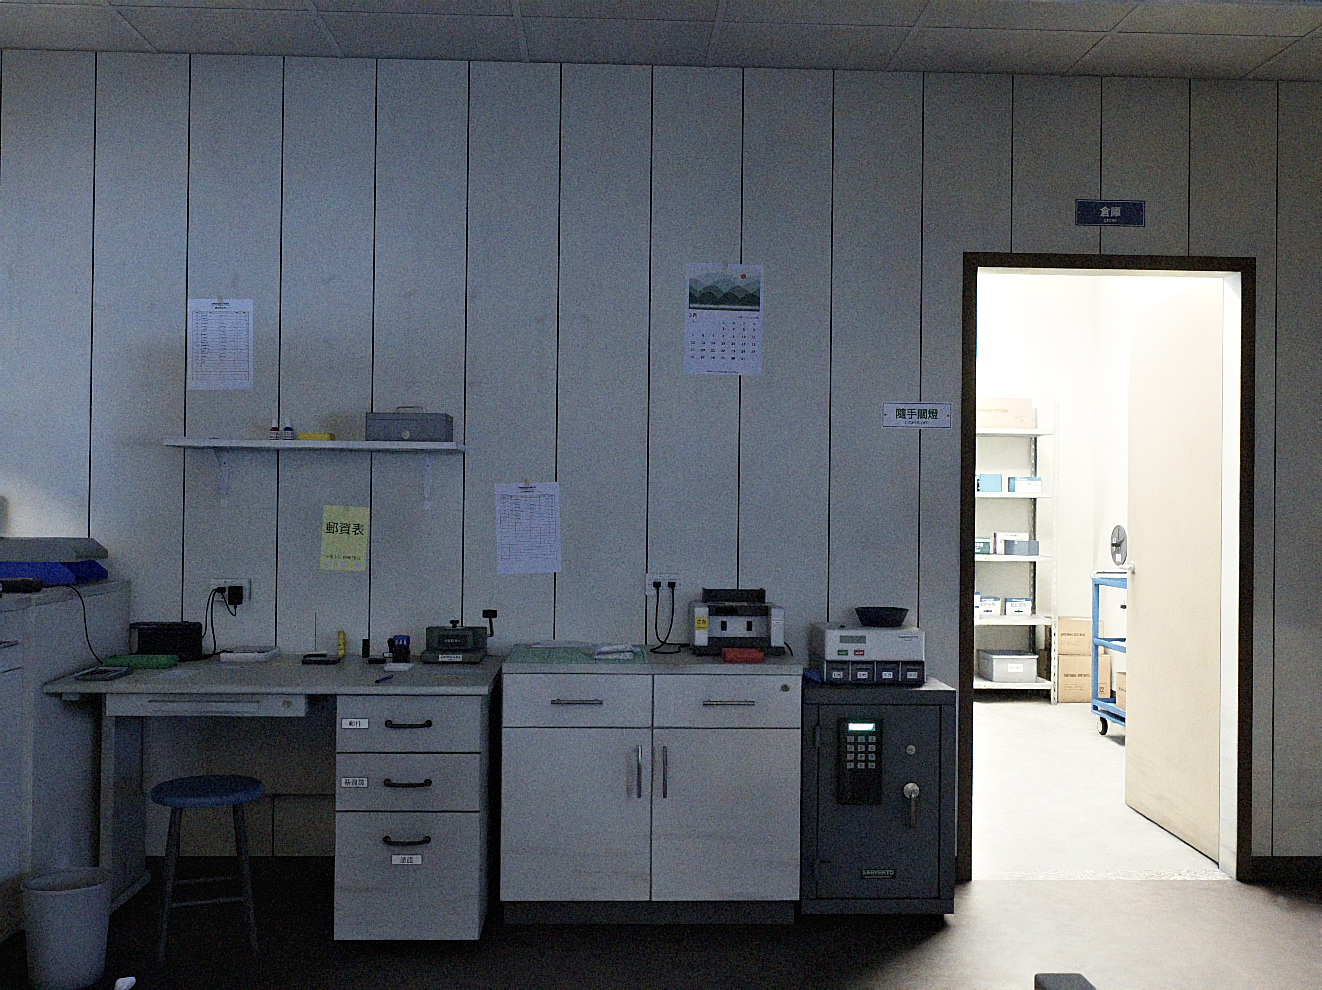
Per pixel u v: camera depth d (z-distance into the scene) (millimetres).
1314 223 4379
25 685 3486
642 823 3780
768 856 3794
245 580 4188
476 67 4268
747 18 3864
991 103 4337
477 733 3574
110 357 4212
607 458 4276
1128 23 3869
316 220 4243
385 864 3561
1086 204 4344
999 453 8579
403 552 4246
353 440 4242
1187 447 4824
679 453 4285
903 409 4314
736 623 4056
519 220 4270
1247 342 4359
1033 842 4802
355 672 3799
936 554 4318
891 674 3932
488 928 3773
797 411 4302
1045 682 8176
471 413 4259
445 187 4261
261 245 4235
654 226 4288
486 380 4261
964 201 4331
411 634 4245
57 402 4204
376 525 4243
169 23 3958
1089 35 3972
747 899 3791
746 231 4300
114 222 4216
